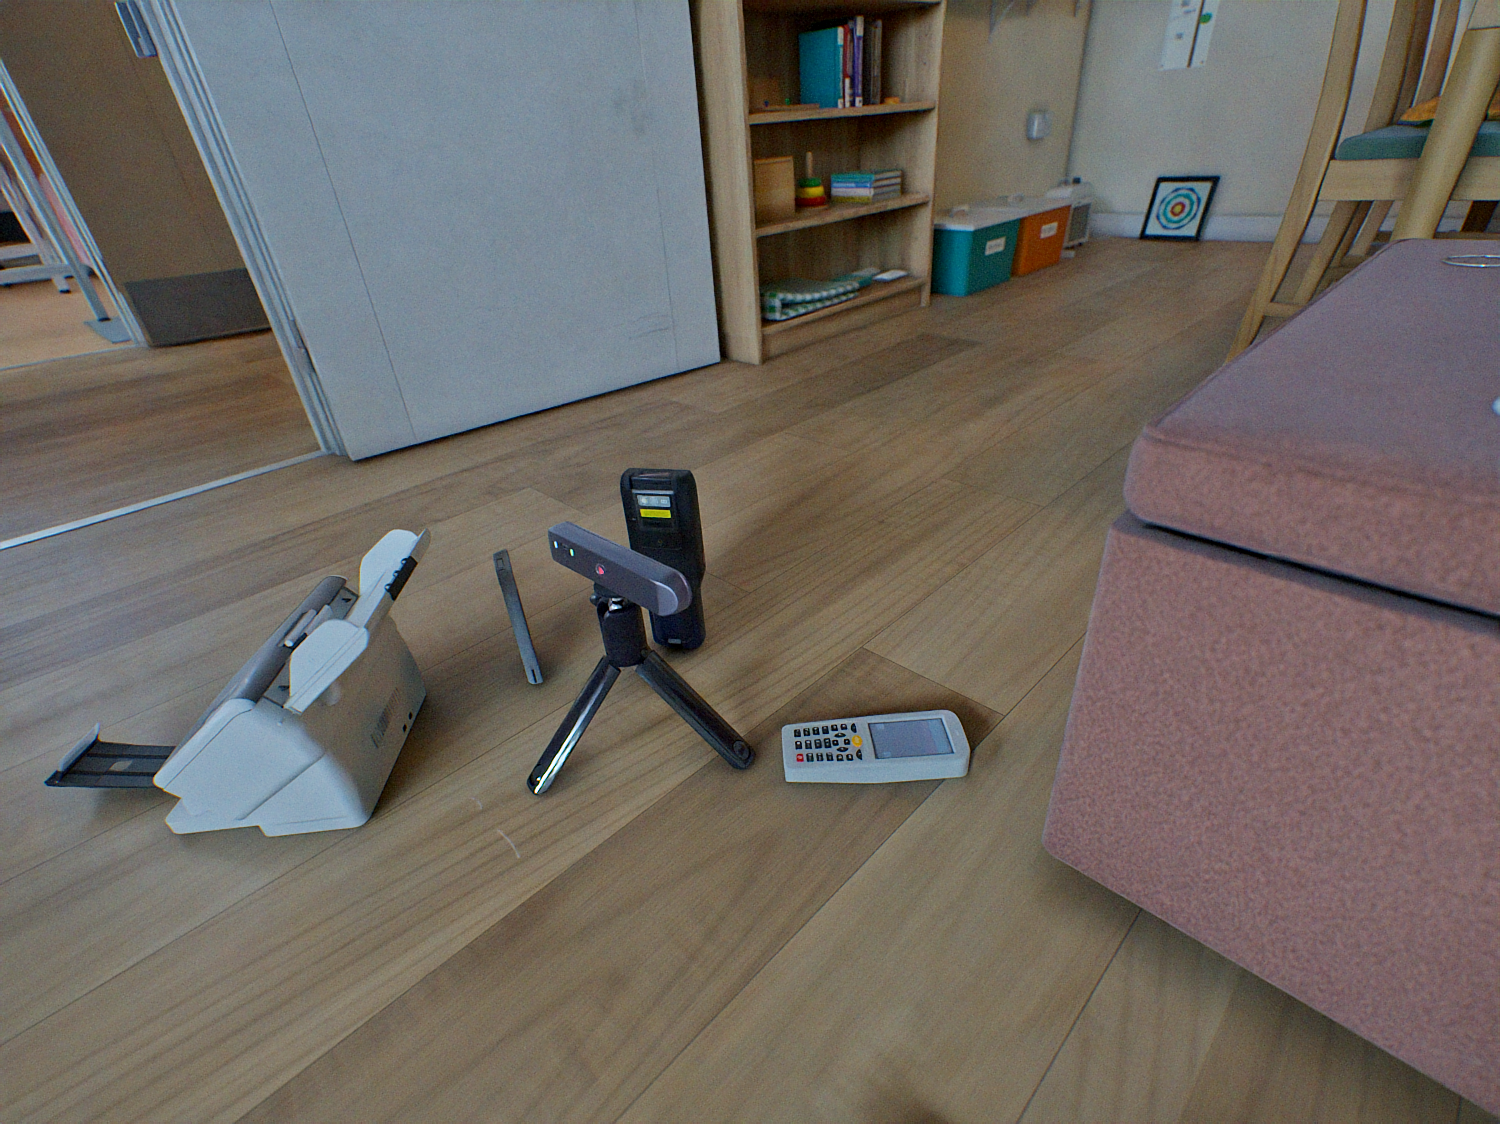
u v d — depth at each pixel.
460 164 1.434
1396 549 0.355
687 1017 0.545
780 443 1.483
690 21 1.654
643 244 1.721
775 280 2.269
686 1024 0.541
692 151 1.706
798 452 1.438
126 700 0.908
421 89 1.352
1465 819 0.384
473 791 0.746
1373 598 0.376
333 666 0.629
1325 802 0.430
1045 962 0.563
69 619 1.077
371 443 1.532
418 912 0.633
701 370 1.949
